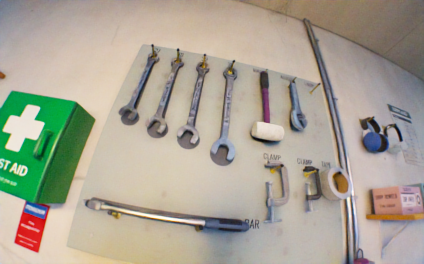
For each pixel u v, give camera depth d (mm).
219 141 515
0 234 329
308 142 616
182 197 464
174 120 557
